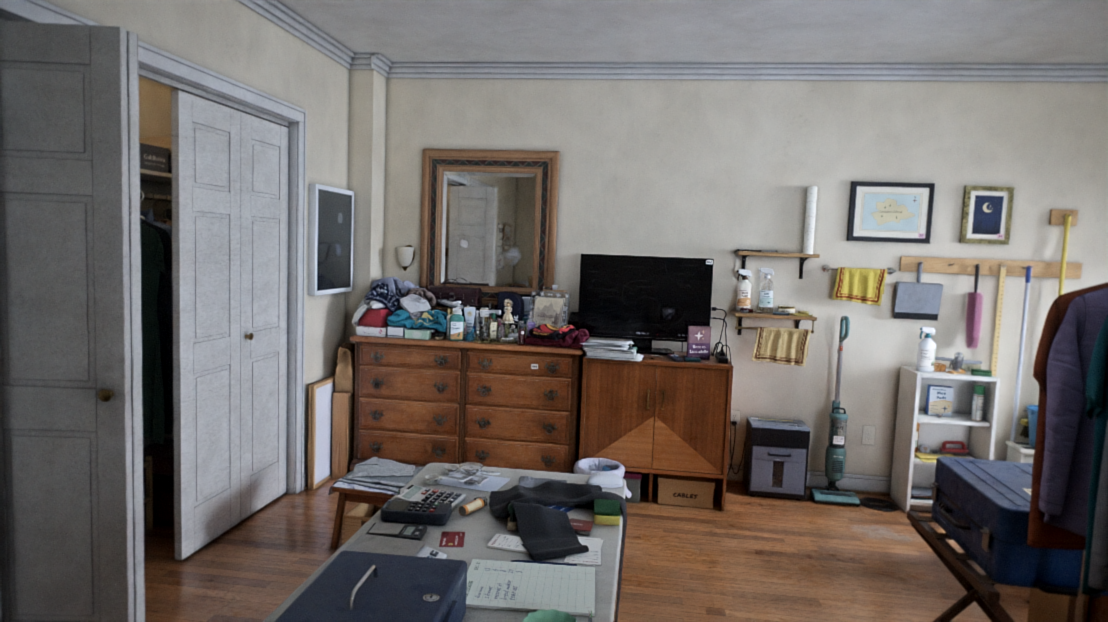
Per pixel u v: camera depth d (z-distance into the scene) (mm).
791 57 4028
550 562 1502
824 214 4237
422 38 3936
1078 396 1653
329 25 3764
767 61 4129
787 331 4109
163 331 3179
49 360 2098
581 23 3570
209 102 3081
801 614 2820
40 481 2129
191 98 2960
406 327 4139
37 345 2093
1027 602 2988
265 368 3651
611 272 4214
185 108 2925
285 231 3779
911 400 4017
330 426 4198
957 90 4080
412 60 4416
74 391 2107
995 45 3665
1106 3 3030
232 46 3155
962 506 2284
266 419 3686
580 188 4428
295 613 1079
